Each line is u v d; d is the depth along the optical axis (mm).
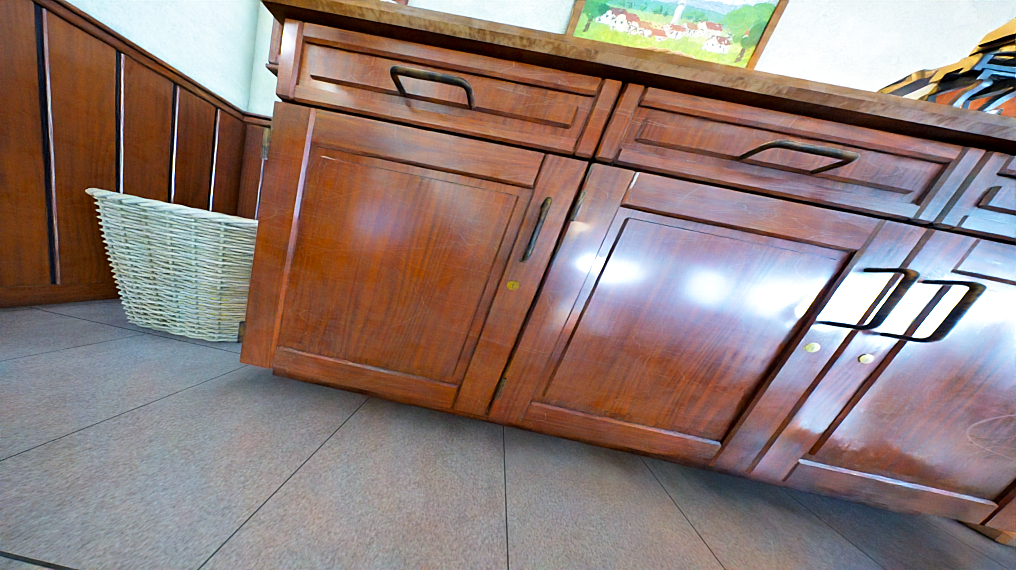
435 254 337
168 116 625
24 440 264
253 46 749
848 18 648
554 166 301
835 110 265
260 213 338
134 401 342
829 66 672
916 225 303
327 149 322
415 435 387
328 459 315
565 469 380
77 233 556
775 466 368
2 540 190
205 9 630
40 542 193
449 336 361
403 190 322
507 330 350
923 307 315
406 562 227
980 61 319
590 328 345
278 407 386
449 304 351
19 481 228
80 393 337
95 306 587
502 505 301
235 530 225
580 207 309
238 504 246
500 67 283
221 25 668
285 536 228
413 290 350
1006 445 341
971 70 325
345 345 375
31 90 453
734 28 658
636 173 300
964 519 367
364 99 300
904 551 358
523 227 319
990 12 627
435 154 308
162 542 207
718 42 666
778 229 300
